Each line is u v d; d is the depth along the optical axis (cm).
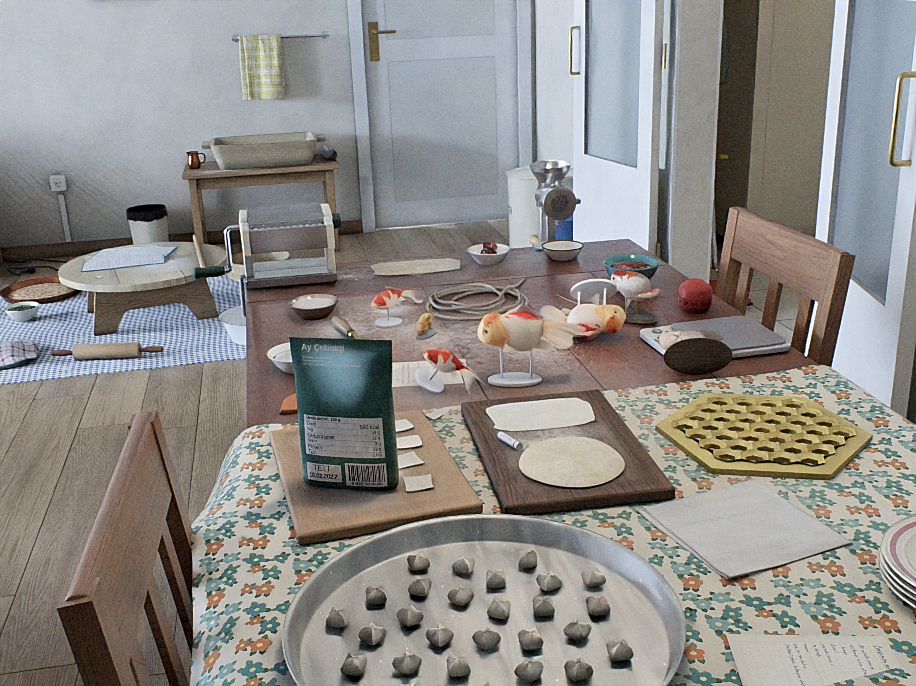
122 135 535.8
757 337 170.1
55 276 500.9
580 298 184.5
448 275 218.3
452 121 568.3
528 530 114.1
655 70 374.9
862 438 134.6
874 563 108.5
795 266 179.6
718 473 128.6
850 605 101.6
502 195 588.4
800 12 461.4
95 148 535.4
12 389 369.5
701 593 104.4
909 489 123.2
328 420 121.7
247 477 132.4
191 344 408.3
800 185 489.6
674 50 375.2
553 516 120.2
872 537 113.3
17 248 543.7
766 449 134.2
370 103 556.9
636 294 183.3
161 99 533.7
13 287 490.1
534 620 100.7
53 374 381.9
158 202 550.7
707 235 400.1
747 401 147.8
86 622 81.0
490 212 590.3
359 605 104.2
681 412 144.5
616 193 412.2
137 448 106.3
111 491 97.2
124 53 523.0
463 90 563.9
